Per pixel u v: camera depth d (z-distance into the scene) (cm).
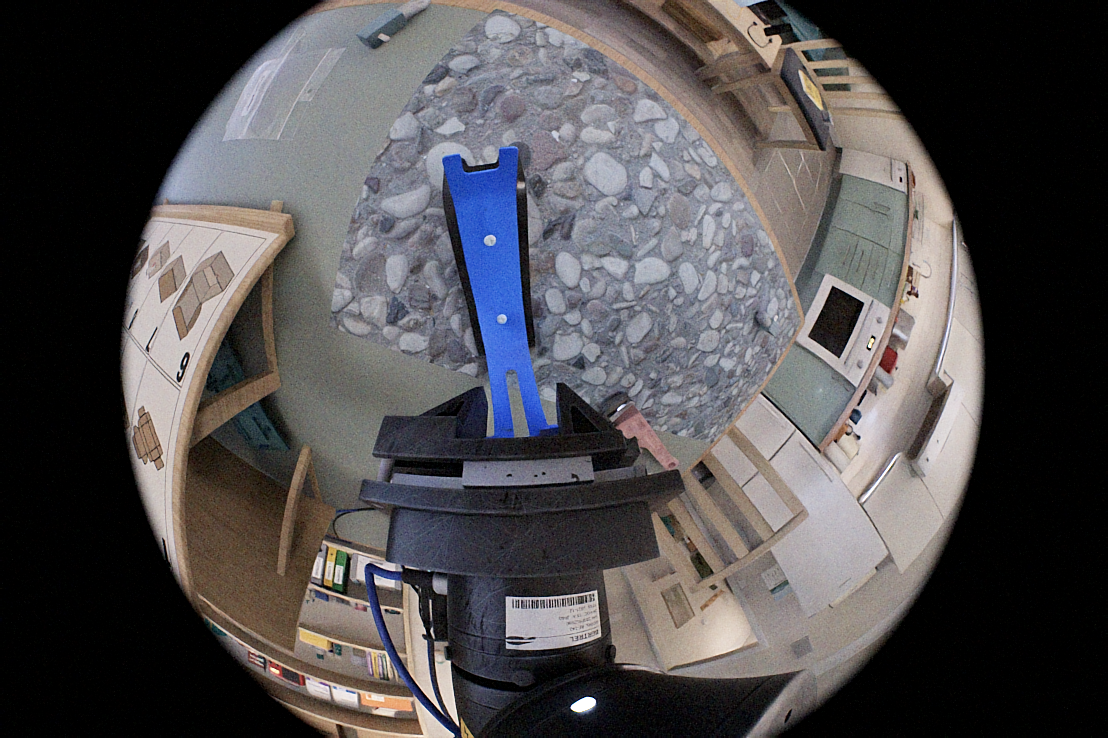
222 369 11.0
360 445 24.5
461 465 7.8
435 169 12.8
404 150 11.2
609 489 6.3
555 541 5.6
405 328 18.8
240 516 10.3
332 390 19.8
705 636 147.6
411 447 7.1
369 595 5.3
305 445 22.1
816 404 93.4
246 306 11.5
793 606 61.2
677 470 6.7
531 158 14.0
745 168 75.2
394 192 12.8
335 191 11.0
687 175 16.3
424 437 7.4
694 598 207.4
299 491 18.8
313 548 17.9
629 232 18.8
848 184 56.7
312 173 9.1
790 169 73.9
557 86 10.6
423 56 6.3
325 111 6.1
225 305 5.7
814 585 42.3
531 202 16.0
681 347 27.3
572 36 7.3
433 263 16.7
